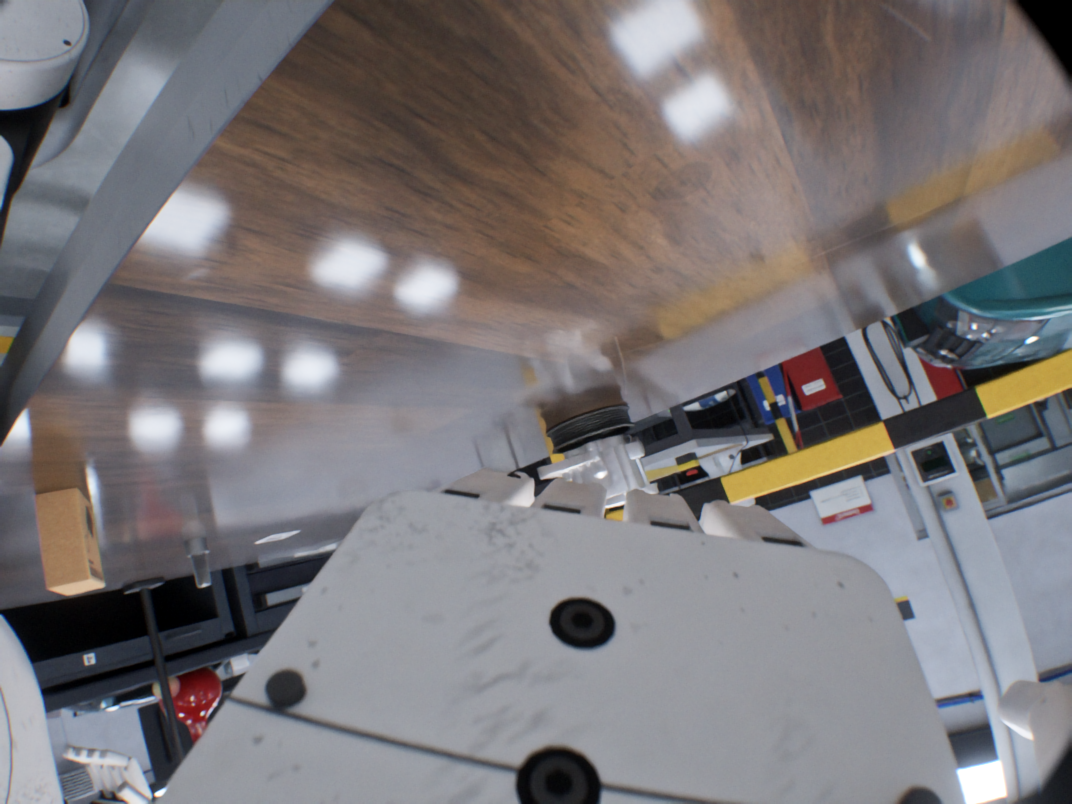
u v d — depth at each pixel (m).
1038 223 0.508
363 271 0.246
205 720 1.961
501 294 0.312
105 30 0.459
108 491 0.430
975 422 0.751
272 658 0.064
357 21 0.132
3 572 0.592
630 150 0.220
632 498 0.132
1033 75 0.231
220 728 0.056
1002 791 3.391
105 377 0.259
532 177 0.218
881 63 0.204
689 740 0.056
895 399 3.803
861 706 0.058
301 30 0.131
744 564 0.079
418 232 0.231
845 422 5.205
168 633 1.707
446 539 0.084
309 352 0.308
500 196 0.224
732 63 0.185
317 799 0.050
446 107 0.170
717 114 0.212
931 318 1.767
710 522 0.133
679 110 0.203
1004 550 4.433
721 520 0.122
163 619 2.105
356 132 0.168
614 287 0.352
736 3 0.159
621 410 0.758
